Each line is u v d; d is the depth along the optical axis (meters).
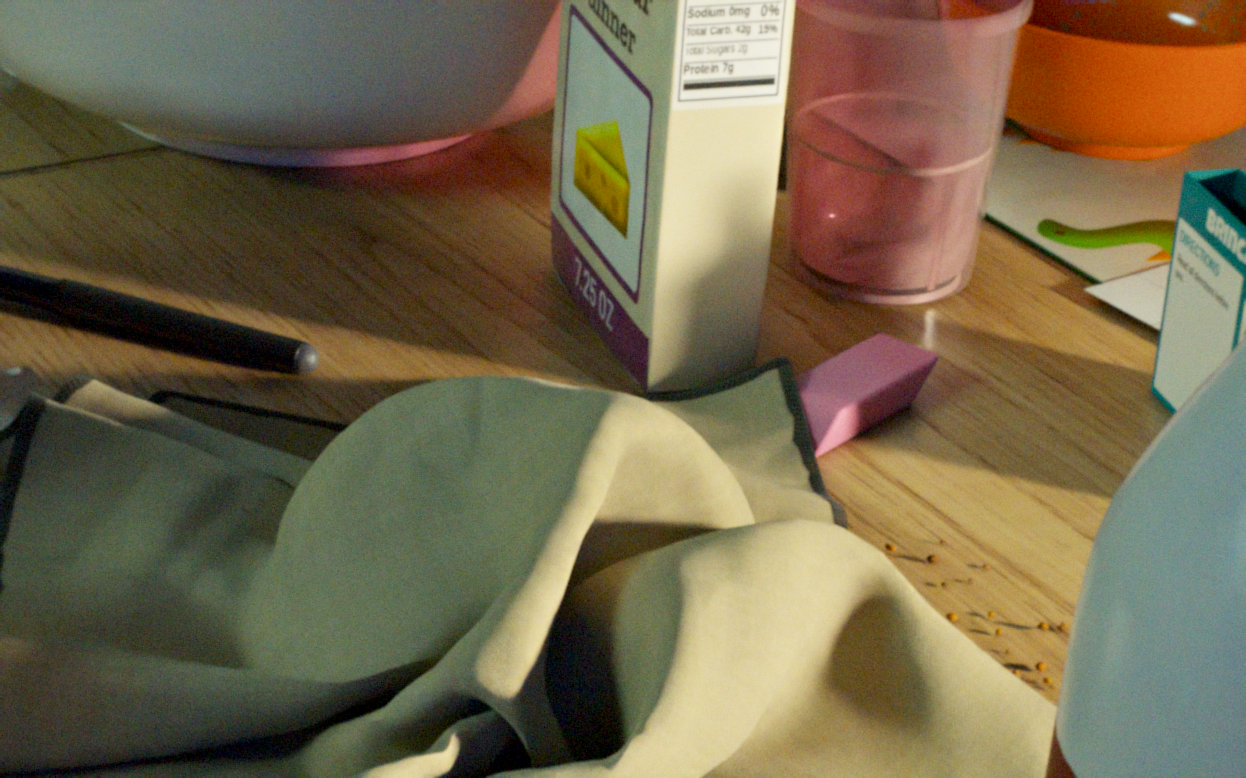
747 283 0.976
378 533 0.827
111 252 1.044
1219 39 1.202
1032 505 0.942
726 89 0.946
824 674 0.821
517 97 1.069
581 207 1.017
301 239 1.061
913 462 0.959
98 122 1.130
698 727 0.761
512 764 0.790
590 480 0.796
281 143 1.064
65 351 0.984
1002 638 0.878
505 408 0.845
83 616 0.843
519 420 0.841
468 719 0.762
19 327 0.995
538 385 0.847
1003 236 1.099
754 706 0.782
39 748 0.780
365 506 0.834
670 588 0.781
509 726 0.771
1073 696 0.565
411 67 1.038
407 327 1.012
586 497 0.791
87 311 0.993
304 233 1.065
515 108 1.075
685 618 0.771
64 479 0.878
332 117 1.047
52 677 0.778
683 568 0.787
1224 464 0.538
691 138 0.949
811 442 0.956
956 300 1.054
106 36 1.034
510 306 1.029
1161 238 1.101
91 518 0.870
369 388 0.976
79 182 1.087
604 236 1.000
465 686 0.761
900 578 0.823
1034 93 1.126
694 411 0.973
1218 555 0.534
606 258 1.000
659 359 0.978
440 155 1.125
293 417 0.955
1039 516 0.937
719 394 0.977
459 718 0.779
